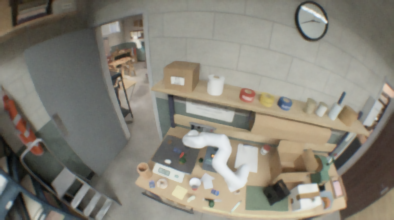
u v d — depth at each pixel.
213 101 0.753
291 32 0.607
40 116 0.658
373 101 0.386
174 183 0.838
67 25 0.754
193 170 0.946
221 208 0.678
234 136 1.173
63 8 0.510
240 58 0.831
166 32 0.878
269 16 0.610
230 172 0.613
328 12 0.400
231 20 0.708
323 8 0.406
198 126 1.192
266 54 0.753
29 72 0.435
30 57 0.410
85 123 1.212
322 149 0.911
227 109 1.088
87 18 0.963
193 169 0.954
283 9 0.547
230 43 0.796
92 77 1.223
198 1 0.692
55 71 0.724
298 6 0.483
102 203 1.107
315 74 0.673
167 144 1.089
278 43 0.683
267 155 1.055
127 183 1.478
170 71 0.762
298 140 0.731
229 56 0.849
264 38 0.701
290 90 0.816
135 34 5.926
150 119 2.742
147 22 0.853
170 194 0.759
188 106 1.201
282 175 0.735
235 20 0.700
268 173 0.891
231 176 0.608
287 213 0.555
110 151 1.699
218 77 0.793
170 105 1.177
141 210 1.182
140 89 3.911
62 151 0.937
